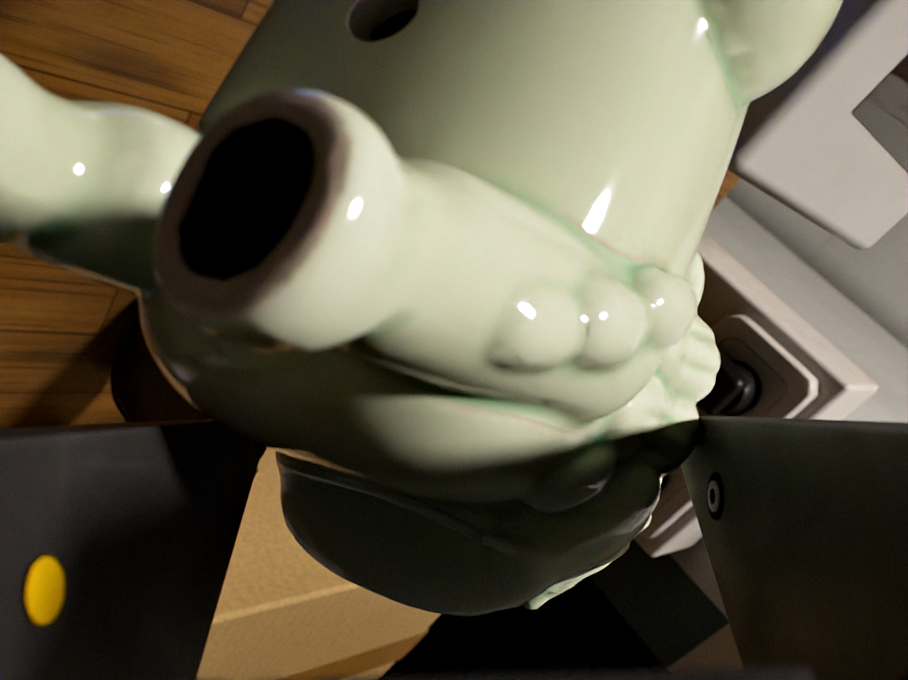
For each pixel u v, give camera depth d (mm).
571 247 90
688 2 98
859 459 82
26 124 83
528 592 135
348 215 61
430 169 76
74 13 274
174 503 107
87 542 82
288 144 63
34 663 72
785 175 316
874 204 383
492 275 78
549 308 84
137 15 285
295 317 63
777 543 105
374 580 143
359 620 502
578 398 100
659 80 97
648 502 132
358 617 497
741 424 118
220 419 109
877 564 79
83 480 82
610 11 94
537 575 133
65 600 78
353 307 66
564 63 92
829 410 519
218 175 65
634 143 96
